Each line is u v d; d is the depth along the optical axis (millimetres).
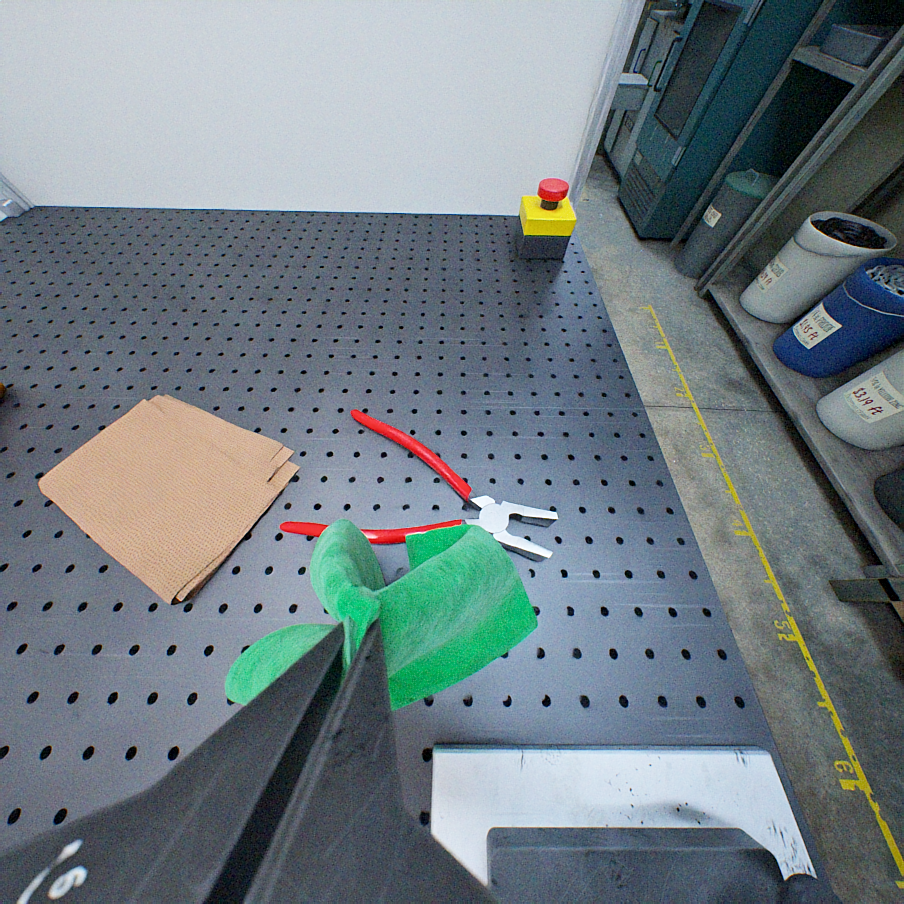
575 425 291
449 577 124
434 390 310
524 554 223
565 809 158
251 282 398
